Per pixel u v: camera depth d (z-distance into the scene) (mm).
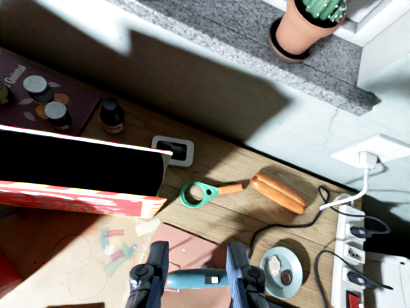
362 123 454
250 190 622
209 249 555
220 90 494
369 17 380
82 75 615
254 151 689
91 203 343
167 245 180
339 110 442
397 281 636
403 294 619
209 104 550
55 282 479
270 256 580
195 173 602
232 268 161
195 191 589
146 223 543
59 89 572
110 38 462
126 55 491
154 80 535
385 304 646
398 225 849
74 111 565
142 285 145
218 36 351
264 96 469
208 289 531
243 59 364
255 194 622
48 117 495
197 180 598
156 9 340
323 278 599
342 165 609
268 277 566
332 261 617
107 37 462
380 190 665
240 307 134
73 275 487
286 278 572
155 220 549
